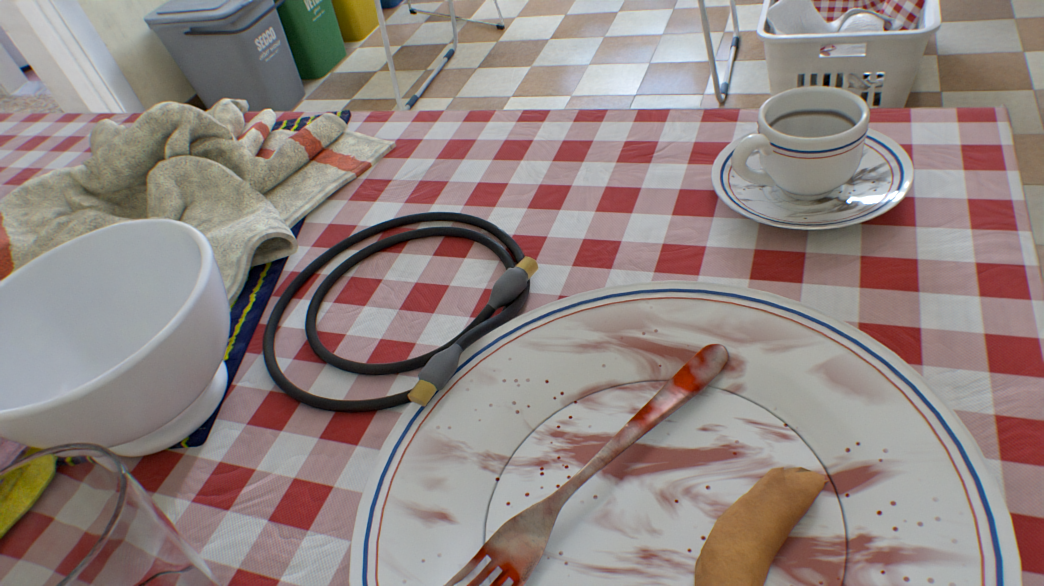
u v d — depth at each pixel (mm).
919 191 437
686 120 545
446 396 362
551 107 2167
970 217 413
